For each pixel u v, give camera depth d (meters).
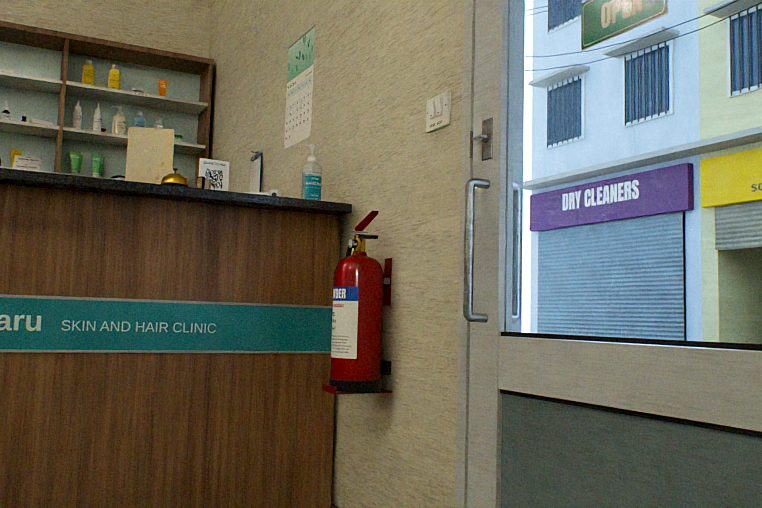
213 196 2.241
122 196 2.209
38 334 2.076
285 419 2.386
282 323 2.400
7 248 2.060
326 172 2.716
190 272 2.283
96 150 4.121
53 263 2.110
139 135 2.370
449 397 1.894
